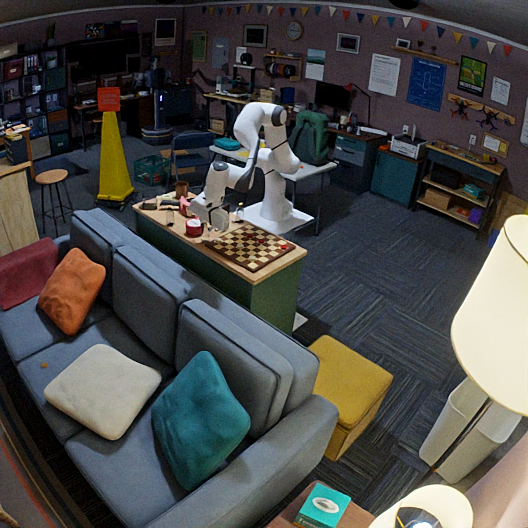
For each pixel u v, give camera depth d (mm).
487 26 2677
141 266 1689
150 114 6110
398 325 2701
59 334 1833
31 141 4989
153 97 5985
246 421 1150
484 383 599
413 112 4294
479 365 611
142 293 1657
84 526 1345
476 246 3821
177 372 1677
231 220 1945
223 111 6542
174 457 1225
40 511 1344
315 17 4568
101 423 1322
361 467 1761
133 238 1973
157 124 5677
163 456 1343
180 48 6560
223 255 1661
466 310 688
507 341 552
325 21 4502
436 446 1657
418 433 1931
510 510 539
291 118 4776
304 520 946
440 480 1657
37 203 4000
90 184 4477
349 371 1785
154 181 4519
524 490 545
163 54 6354
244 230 1842
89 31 5055
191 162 3896
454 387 2211
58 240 2248
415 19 3660
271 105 1703
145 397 1481
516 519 477
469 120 3825
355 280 3139
